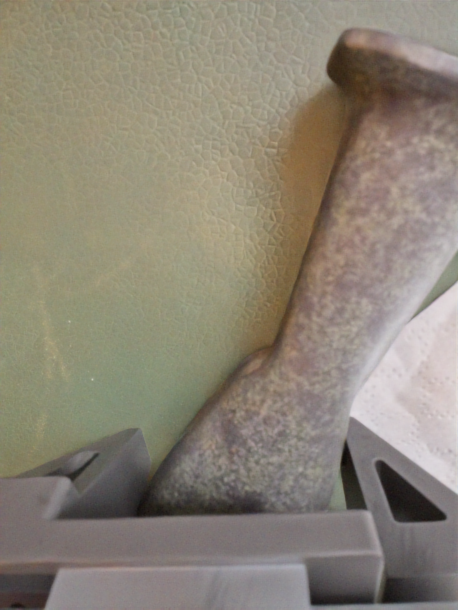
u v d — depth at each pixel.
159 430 0.136
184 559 0.060
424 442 0.122
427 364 0.113
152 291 0.117
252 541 0.061
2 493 0.074
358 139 0.073
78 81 0.099
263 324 0.116
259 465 0.096
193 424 0.110
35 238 0.116
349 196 0.075
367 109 0.070
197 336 0.121
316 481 0.098
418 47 0.059
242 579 0.059
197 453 0.102
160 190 0.106
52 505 0.071
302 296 0.085
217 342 0.121
